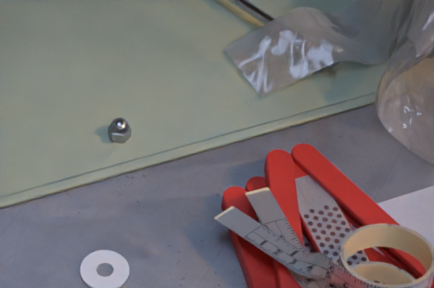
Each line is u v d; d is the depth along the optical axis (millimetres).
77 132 497
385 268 425
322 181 463
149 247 460
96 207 472
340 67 536
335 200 461
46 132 496
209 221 471
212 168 491
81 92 514
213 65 532
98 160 487
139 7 556
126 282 447
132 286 446
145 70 526
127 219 469
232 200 466
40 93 512
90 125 500
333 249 444
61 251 455
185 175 487
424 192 488
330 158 500
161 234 465
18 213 467
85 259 451
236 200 466
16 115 501
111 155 489
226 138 500
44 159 485
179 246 461
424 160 502
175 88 520
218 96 518
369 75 534
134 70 526
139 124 503
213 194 481
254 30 550
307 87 526
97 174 481
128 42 539
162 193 480
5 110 503
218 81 525
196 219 471
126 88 517
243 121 508
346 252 420
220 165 493
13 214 467
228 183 486
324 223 452
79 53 531
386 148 506
